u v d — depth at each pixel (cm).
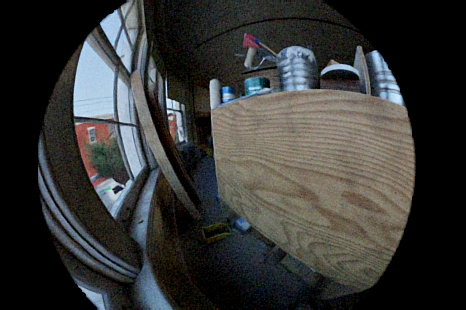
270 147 32.1
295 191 27.7
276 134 28.7
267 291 31.8
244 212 57.2
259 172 39.6
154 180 66.2
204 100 293.5
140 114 50.0
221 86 359.2
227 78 312.8
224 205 89.8
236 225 90.3
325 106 13.8
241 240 78.6
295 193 27.8
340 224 14.1
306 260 23.9
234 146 48.3
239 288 37.7
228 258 62.5
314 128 18.3
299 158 24.4
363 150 8.4
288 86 20.8
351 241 9.3
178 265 45.2
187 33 75.3
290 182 28.7
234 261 59.6
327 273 13.0
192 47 120.5
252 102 31.7
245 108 35.4
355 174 10.9
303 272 31.7
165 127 82.8
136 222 29.2
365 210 7.6
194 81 232.2
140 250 18.7
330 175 17.2
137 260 14.9
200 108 286.9
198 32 78.7
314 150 20.0
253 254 63.7
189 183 111.9
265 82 38.4
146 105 49.1
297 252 28.4
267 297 27.4
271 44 106.8
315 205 21.9
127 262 10.1
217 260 60.9
